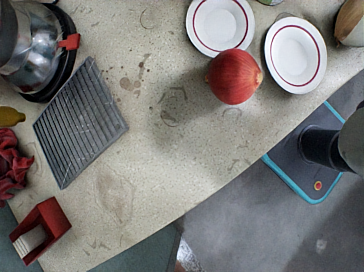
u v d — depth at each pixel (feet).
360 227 3.469
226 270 3.950
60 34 0.929
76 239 1.110
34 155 1.131
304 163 2.872
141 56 0.987
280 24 0.823
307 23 0.799
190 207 0.986
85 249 1.104
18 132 1.148
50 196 1.125
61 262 1.146
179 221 4.048
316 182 2.843
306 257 3.666
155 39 0.972
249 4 0.892
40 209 0.961
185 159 0.978
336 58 0.837
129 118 1.011
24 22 0.767
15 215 1.192
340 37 0.763
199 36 0.900
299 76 0.854
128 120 1.012
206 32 0.917
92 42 1.026
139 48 0.986
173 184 0.993
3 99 1.158
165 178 0.997
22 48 0.773
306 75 0.840
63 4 1.049
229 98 0.762
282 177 2.972
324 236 3.589
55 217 1.027
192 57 0.949
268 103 0.906
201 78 0.948
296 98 0.882
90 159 1.001
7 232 1.127
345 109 3.415
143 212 1.025
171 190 0.996
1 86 1.155
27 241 0.991
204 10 0.900
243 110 0.926
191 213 4.001
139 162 1.014
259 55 0.900
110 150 1.036
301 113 0.882
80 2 1.030
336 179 2.792
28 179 1.152
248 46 0.906
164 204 1.005
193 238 4.022
